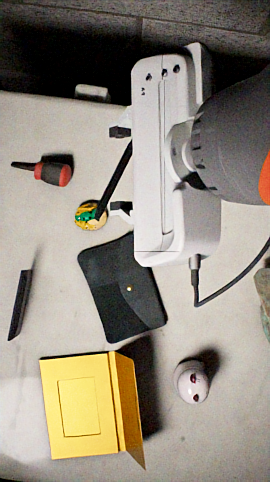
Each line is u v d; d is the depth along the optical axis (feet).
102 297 2.942
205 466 2.964
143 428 2.968
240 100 1.457
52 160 2.996
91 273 2.948
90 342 2.977
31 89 5.635
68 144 2.998
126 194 2.992
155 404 2.970
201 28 3.623
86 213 2.913
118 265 2.946
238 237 2.988
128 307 2.942
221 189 1.580
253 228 2.989
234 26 3.521
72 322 2.979
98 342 2.977
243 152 1.436
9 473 2.962
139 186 1.882
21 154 2.996
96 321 2.979
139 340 2.977
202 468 2.963
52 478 2.962
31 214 2.990
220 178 1.544
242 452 2.965
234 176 1.502
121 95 5.443
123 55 4.351
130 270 2.934
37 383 2.972
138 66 1.887
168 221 1.799
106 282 2.944
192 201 1.737
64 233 2.988
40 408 2.969
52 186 2.993
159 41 3.950
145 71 1.864
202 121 1.556
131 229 2.989
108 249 2.949
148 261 1.839
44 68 4.927
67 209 2.991
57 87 5.452
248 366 2.975
